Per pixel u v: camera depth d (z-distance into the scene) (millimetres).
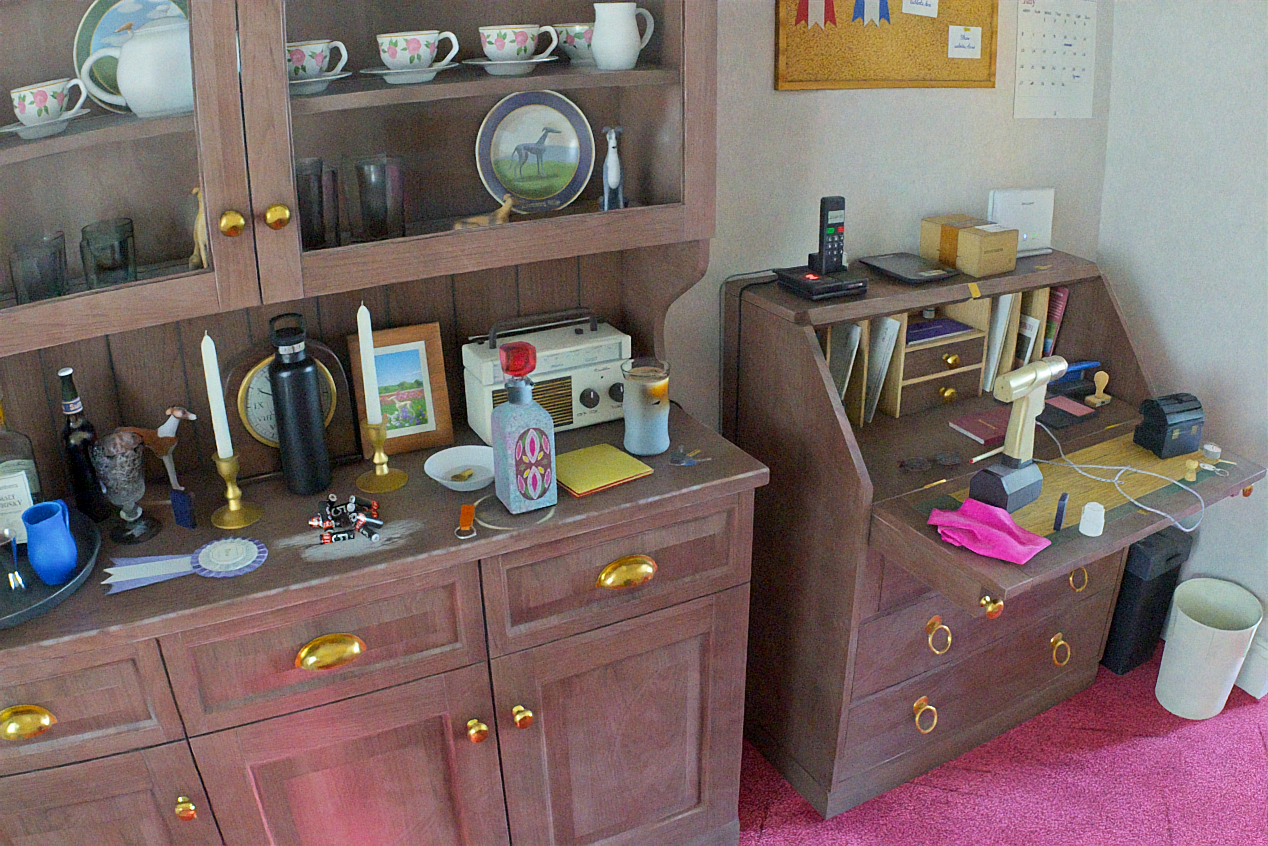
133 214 1423
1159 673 2334
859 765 2018
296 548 1382
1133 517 1685
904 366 2052
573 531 1475
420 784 1532
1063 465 1873
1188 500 1735
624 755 1716
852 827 2016
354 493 1536
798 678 2037
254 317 1574
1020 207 2162
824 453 1817
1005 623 2092
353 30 1489
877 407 2138
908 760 2109
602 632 1595
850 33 1961
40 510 1267
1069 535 1635
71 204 1368
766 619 2106
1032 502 1743
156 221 1445
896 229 2203
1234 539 2318
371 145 1570
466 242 1408
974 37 2113
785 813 2063
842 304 1863
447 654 1472
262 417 1539
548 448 1458
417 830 1561
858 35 1971
